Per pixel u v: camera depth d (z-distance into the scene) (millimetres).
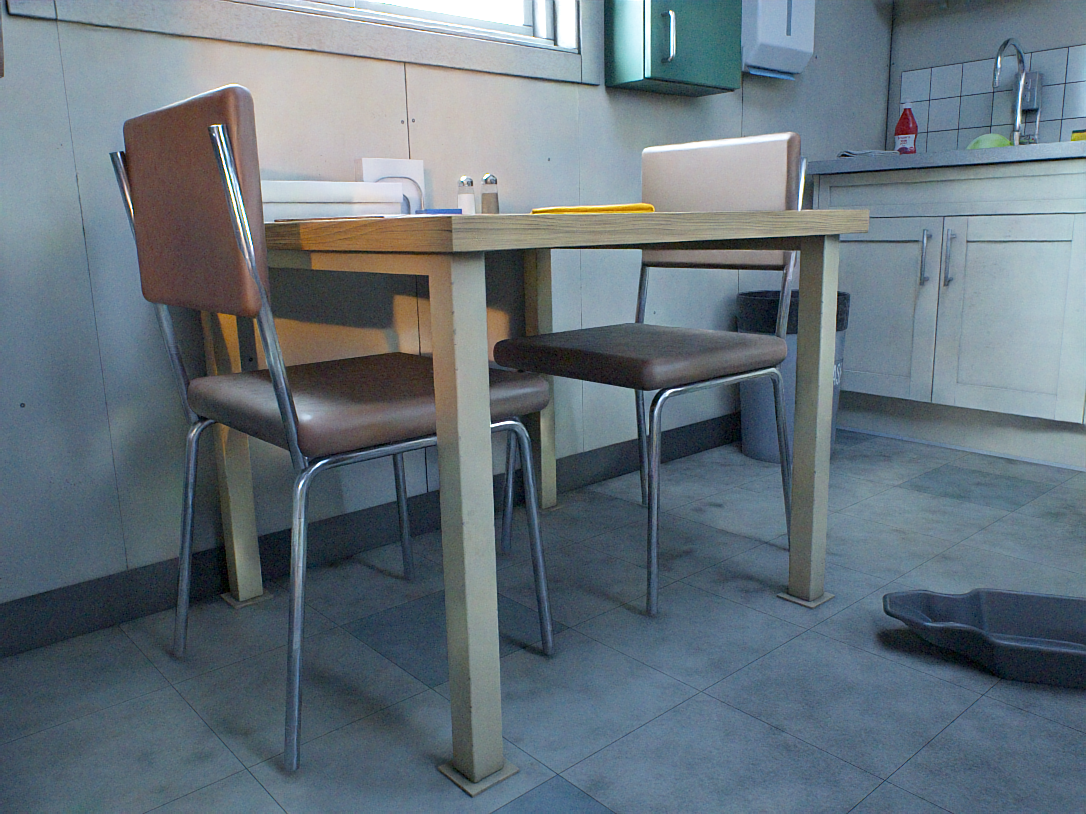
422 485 2066
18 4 1394
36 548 1532
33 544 1528
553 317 2270
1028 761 1168
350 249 1121
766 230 1330
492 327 2141
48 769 1201
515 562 1898
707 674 1411
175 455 1670
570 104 2208
